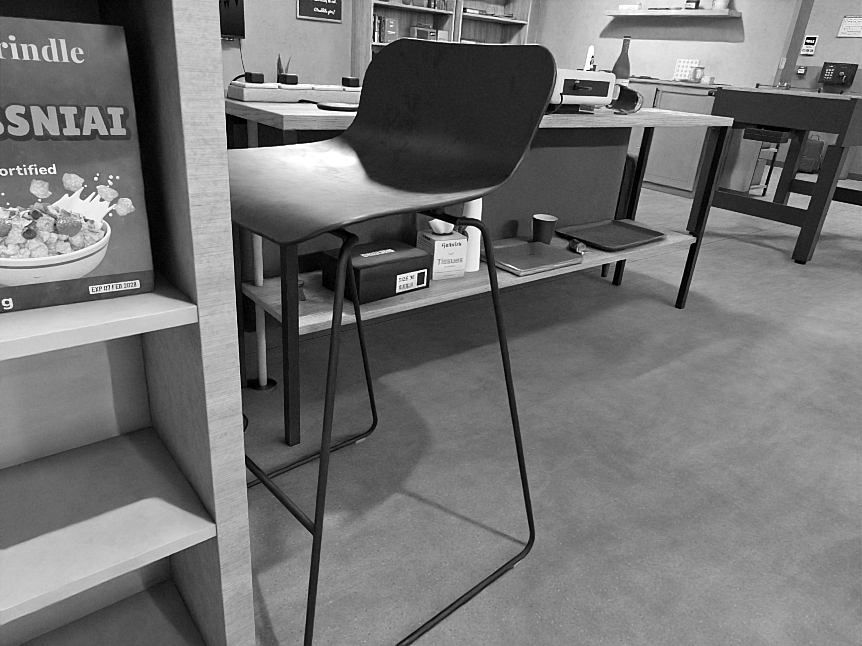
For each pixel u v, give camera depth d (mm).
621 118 1892
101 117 541
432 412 1719
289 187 891
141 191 583
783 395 1971
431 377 1907
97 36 518
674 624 1112
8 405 753
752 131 3370
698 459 1602
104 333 555
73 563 645
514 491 1426
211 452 672
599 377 1992
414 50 1091
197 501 746
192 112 533
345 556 1204
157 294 621
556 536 1299
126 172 569
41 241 550
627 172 2691
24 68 497
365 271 1538
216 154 559
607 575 1209
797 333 2479
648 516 1380
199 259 585
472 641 1048
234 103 1372
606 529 1331
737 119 3513
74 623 913
